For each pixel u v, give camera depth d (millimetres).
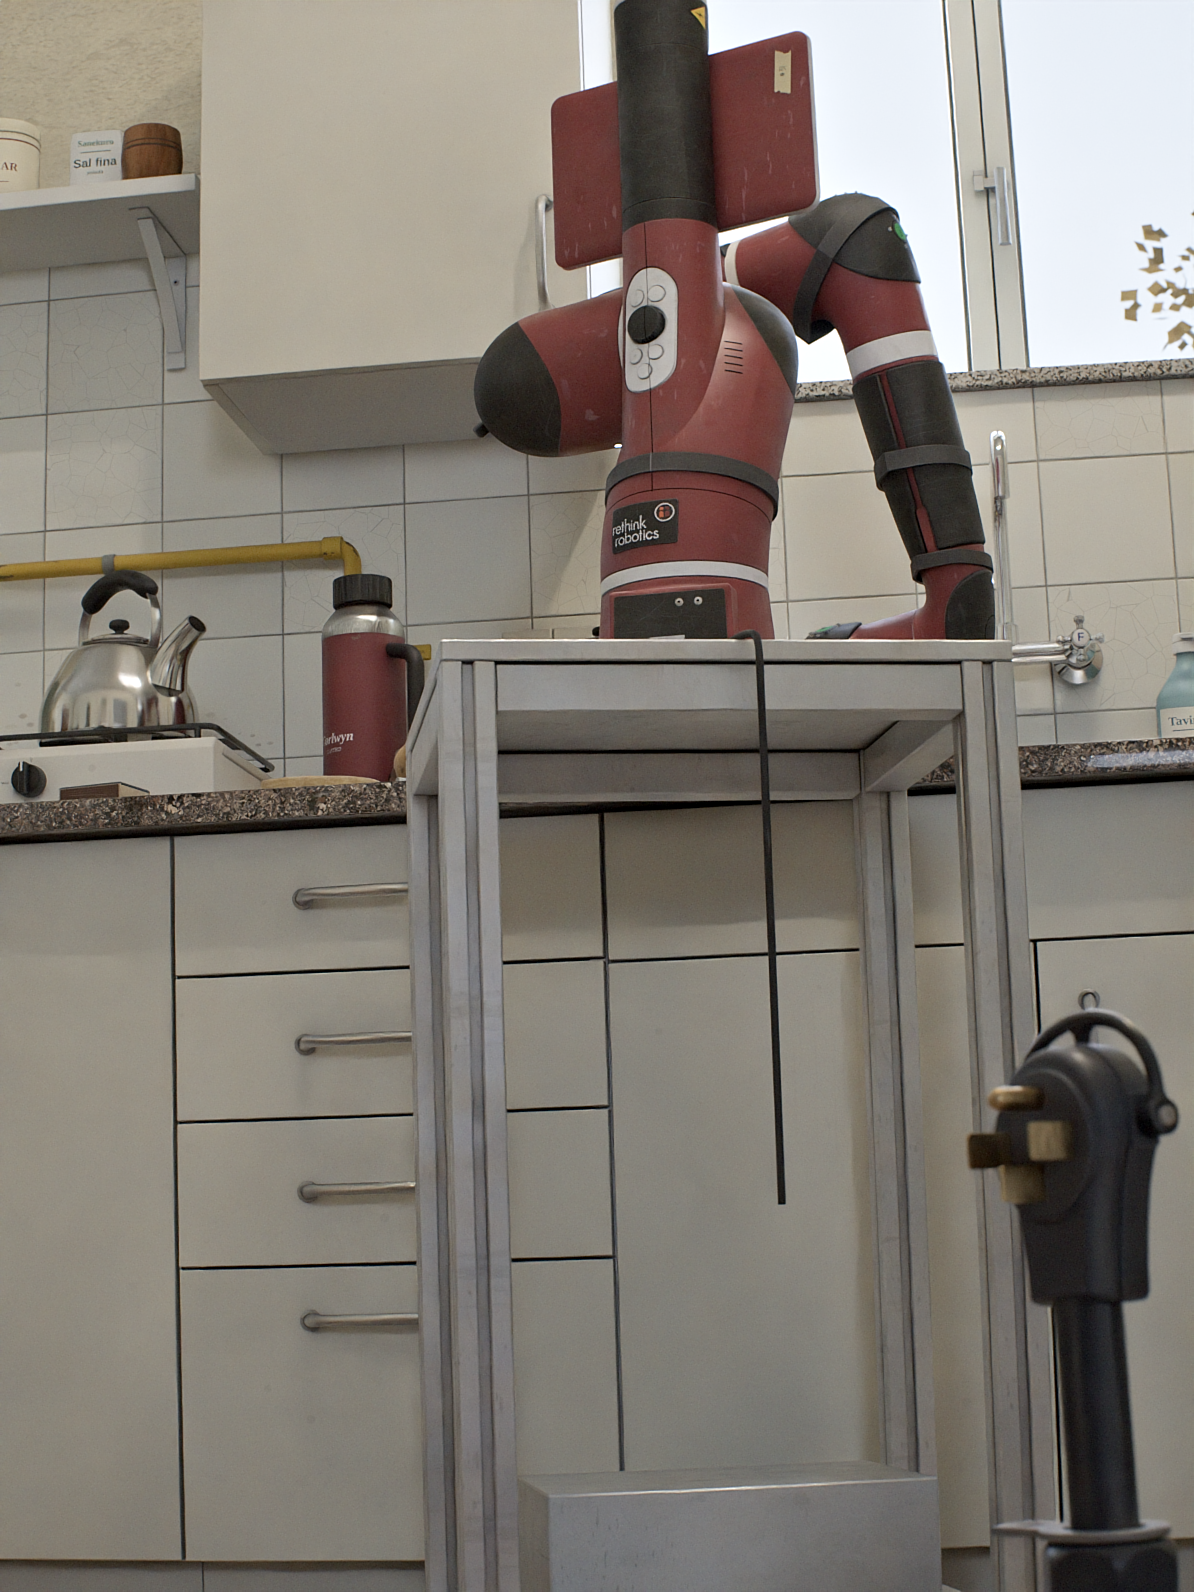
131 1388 2620
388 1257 2607
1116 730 3167
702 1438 2538
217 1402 2606
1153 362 3215
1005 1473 1985
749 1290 2555
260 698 3316
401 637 3070
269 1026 2660
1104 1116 1029
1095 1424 1024
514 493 3315
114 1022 2683
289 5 3138
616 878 2638
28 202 3240
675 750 2405
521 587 3294
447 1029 2002
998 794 2082
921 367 2664
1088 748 2556
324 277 3073
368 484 3343
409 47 3107
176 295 3405
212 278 3092
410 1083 2632
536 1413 2563
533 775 2383
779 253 2709
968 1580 2544
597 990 2622
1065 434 3234
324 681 3057
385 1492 2570
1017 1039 2043
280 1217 2628
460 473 3329
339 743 3025
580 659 2052
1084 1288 1027
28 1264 2654
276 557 3295
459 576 3307
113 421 3404
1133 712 3168
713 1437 2537
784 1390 2535
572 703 2046
